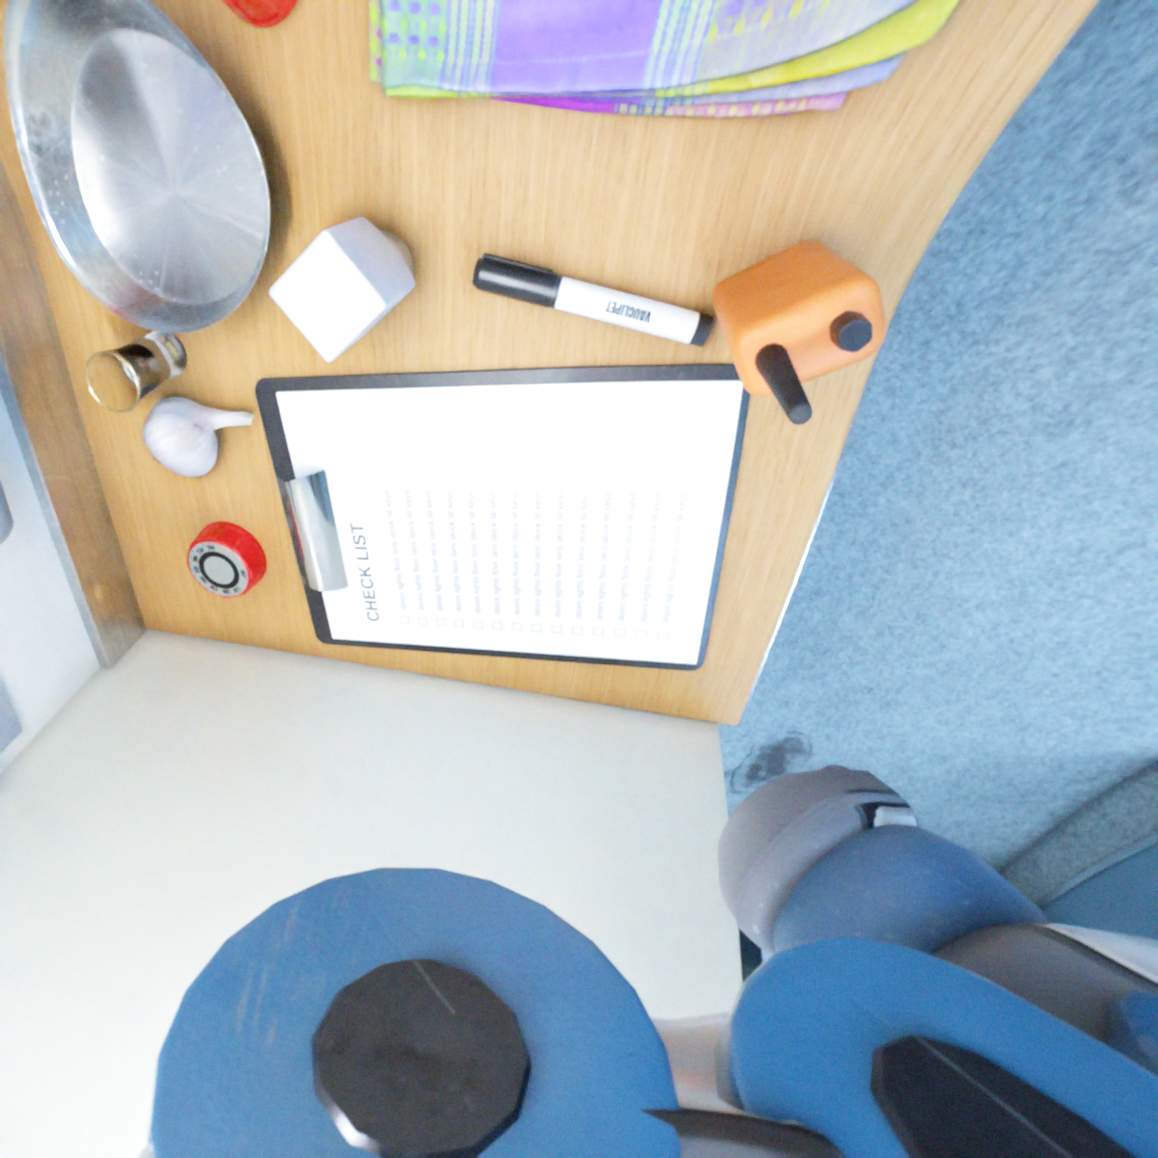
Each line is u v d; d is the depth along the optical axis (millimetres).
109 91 378
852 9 294
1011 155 964
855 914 65
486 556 509
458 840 470
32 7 349
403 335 431
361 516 515
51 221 401
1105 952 57
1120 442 1119
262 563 564
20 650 521
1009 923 62
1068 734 1437
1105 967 56
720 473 430
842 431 399
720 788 505
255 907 433
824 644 1453
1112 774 1475
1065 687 1375
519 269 380
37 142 383
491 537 498
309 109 367
